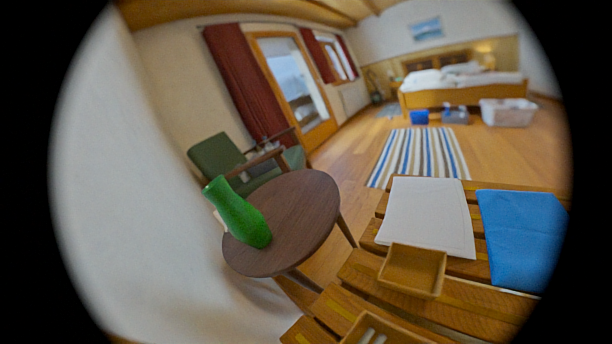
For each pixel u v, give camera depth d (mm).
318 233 257
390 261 174
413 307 99
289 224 311
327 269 618
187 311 82
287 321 254
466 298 63
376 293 144
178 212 289
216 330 89
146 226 126
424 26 1431
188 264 171
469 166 604
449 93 1071
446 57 1553
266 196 475
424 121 1363
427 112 1382
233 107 1332
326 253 709
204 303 121
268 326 181
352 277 185
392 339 74
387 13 1711
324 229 259
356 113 3149
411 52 2085
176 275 120
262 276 212
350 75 3054
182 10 487
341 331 111
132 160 165
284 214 351
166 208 233
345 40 2833
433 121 1358
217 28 838
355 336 96
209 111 1149
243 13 1045
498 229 84
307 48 1902
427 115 1281
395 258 173
